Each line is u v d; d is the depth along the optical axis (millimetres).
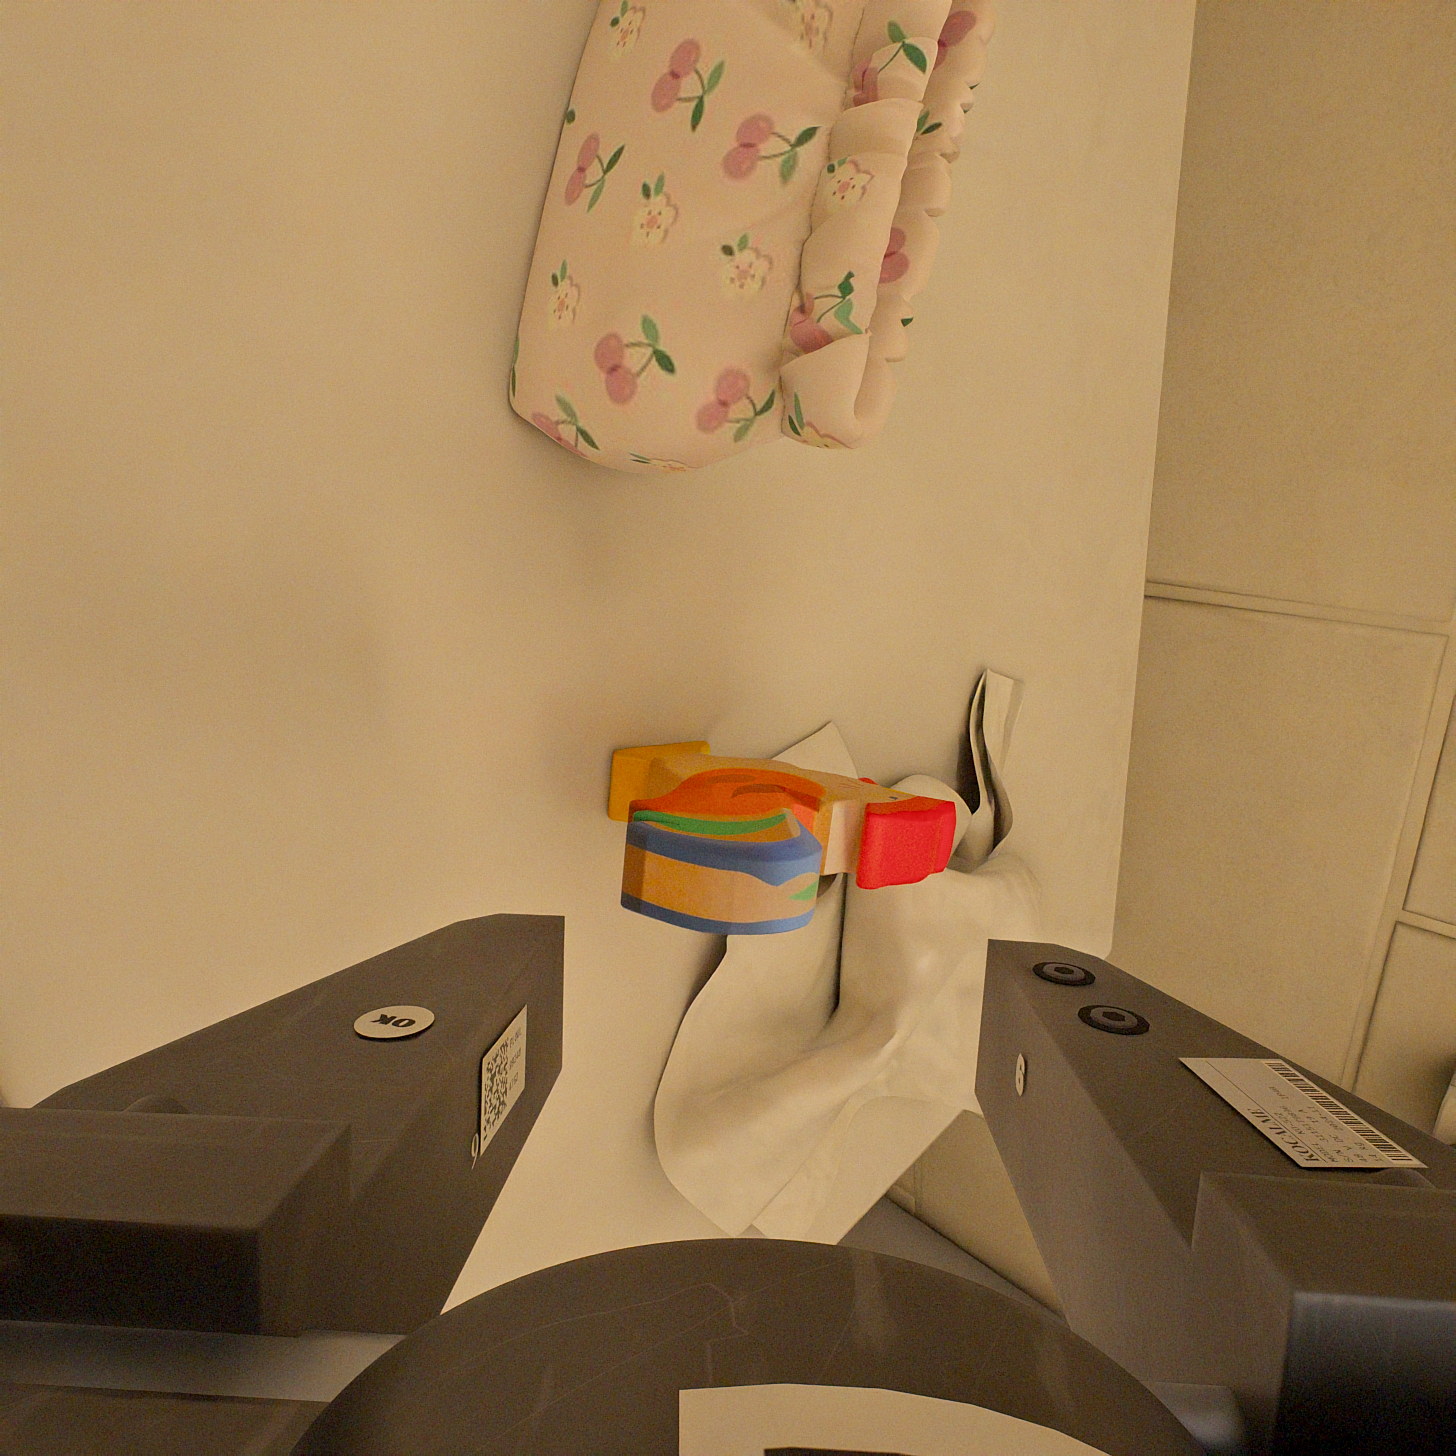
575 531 259
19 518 172
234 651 204
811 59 189
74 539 179
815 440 186
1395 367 515
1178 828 711
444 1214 93
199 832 208
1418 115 472
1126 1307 81
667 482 278
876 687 378
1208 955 733
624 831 300
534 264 227
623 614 278
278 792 218
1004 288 375
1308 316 535
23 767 182
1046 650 476
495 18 211
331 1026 101
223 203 183
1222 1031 111
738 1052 356
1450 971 609
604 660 277
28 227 163
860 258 174
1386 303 508
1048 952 136
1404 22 464
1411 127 476
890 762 399
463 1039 99
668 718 301
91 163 167
